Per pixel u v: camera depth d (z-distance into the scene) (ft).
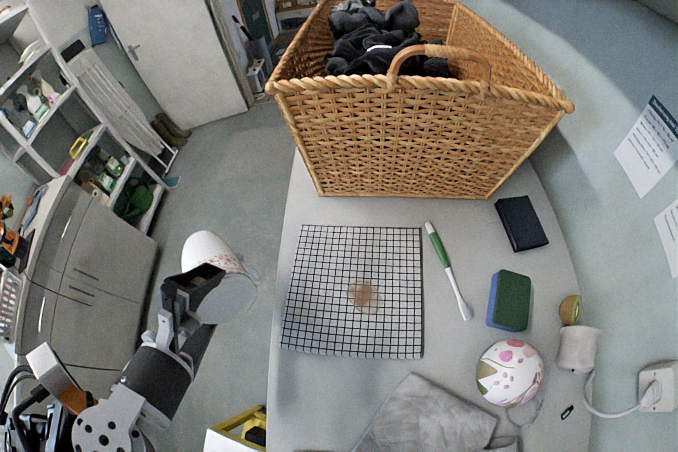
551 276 1.154
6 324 0.957
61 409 0.213
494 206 1.426
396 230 1.380
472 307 1.141
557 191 1.438
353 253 1.334
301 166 1.711
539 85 0.848
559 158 1.376
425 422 0.864
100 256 3.021
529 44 1.383
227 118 7.116
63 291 2.137
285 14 9.900
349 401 0.975
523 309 1.002
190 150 6.517
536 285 1.144
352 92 0.830
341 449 0.854
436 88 0.759
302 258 1.343
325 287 1.250
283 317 1.187
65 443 0.165
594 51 0.757
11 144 1.575
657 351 0.416
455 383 0.964
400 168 1.247
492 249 1.286
